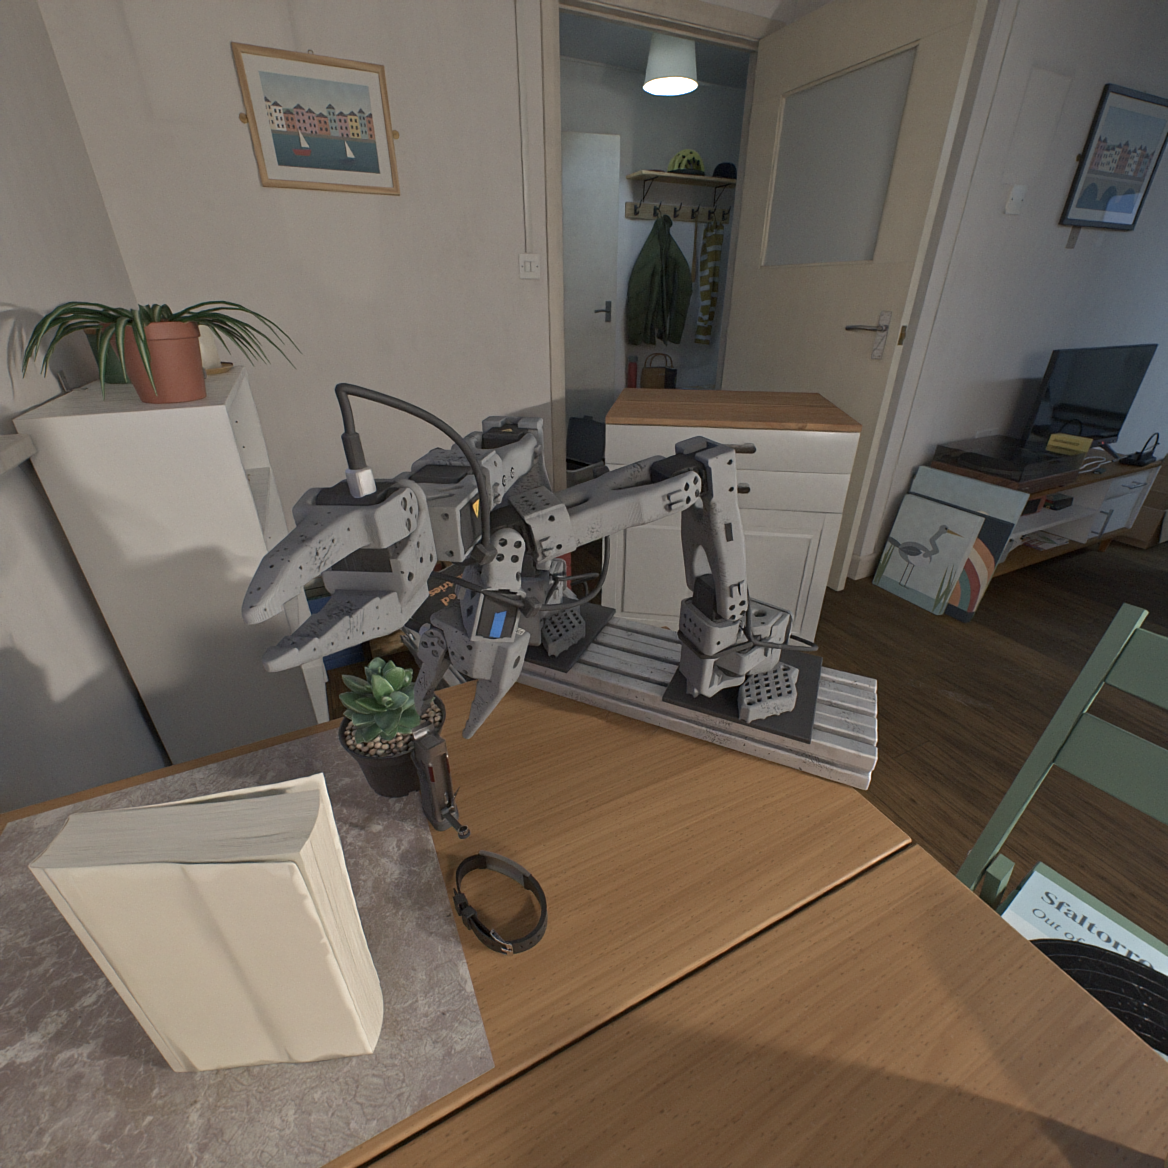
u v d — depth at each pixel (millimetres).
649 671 577
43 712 740
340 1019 299
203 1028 293
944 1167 279
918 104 1677
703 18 2024
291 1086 307
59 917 390
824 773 498
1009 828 671
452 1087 307
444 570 1865
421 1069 314
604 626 653
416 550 258
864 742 495
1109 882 1192
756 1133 291
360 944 305
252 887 241
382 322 1984
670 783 497
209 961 267
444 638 383
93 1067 315
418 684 422
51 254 1109
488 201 1975
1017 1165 280
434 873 419
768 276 2322
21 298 940
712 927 384
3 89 1056
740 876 418
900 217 1792
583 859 430
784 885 412
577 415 4002
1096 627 2098
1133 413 2975
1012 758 1509
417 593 278
